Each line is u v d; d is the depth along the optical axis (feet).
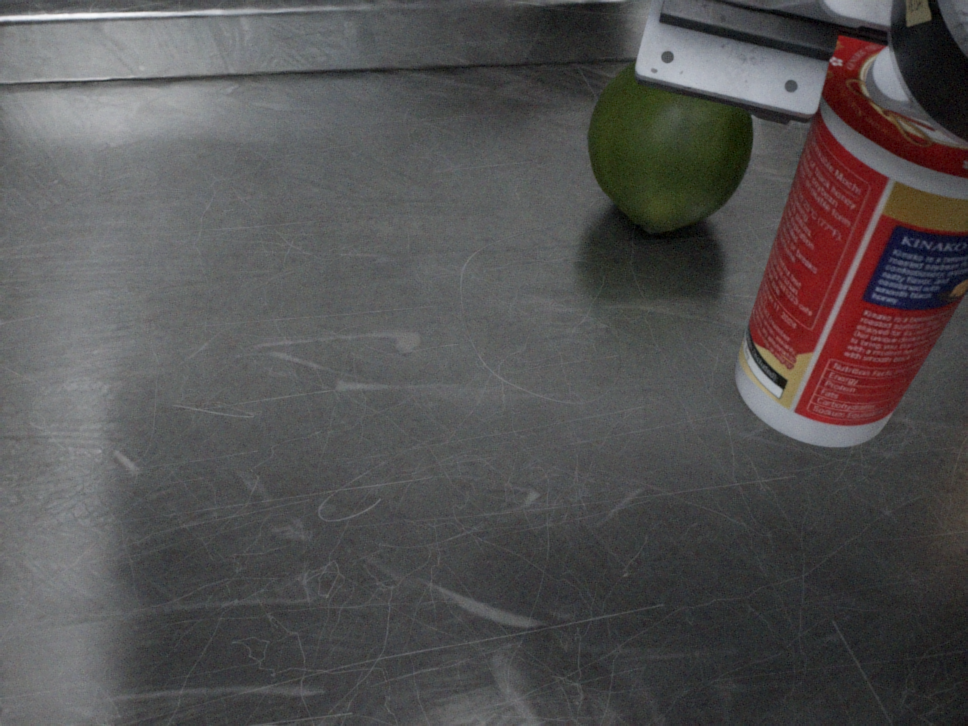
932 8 0.996
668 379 2.151
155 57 2.543
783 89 1.208
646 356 2.180
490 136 2.504
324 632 1.853
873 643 1.866
